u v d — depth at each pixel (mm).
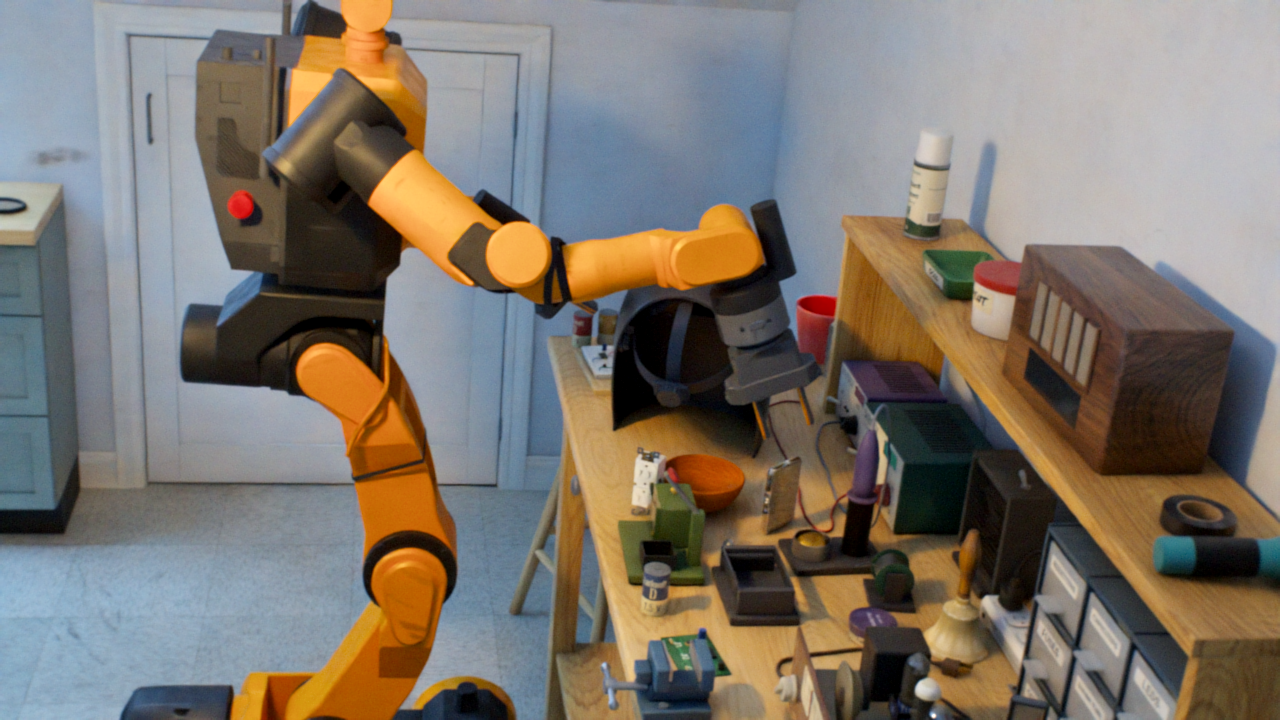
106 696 3099
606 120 3697
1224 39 1793
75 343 3724
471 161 3699
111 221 3608
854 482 2129
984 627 2040
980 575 2128
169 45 3494
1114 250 1885
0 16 3418
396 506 2384
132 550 3605
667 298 2291
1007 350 1926
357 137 1941
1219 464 1788
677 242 1928
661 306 2417
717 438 2497
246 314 2227
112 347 3723
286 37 2229
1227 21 1788
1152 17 1961
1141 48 1988
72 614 3350
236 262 2178
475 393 3920
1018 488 2062
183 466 3885
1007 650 1973
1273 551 1497
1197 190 1846
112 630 3308
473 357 3882
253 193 2127
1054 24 2245
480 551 3727
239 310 2223
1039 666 1805
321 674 2579
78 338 3720
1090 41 2131
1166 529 1598
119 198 3595
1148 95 1968
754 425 2541
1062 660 1726
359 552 3678
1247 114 1743
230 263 2179
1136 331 1643
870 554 2170
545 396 3947
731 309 1975
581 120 3688
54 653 3216
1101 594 1634
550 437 3993
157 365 3775
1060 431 1787
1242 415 1743
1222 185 1792
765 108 3740
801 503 2310
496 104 3648
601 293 1967
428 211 1941
